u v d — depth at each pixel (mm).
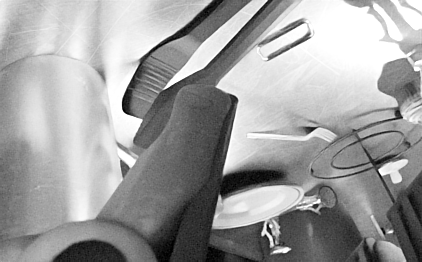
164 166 53
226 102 71
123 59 315
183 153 56
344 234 833
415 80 460
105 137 276
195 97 70
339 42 364
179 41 306
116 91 349
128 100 330
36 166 226
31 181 219
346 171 716
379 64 415
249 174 611
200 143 58
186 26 300
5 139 239
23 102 257
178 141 59
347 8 325
